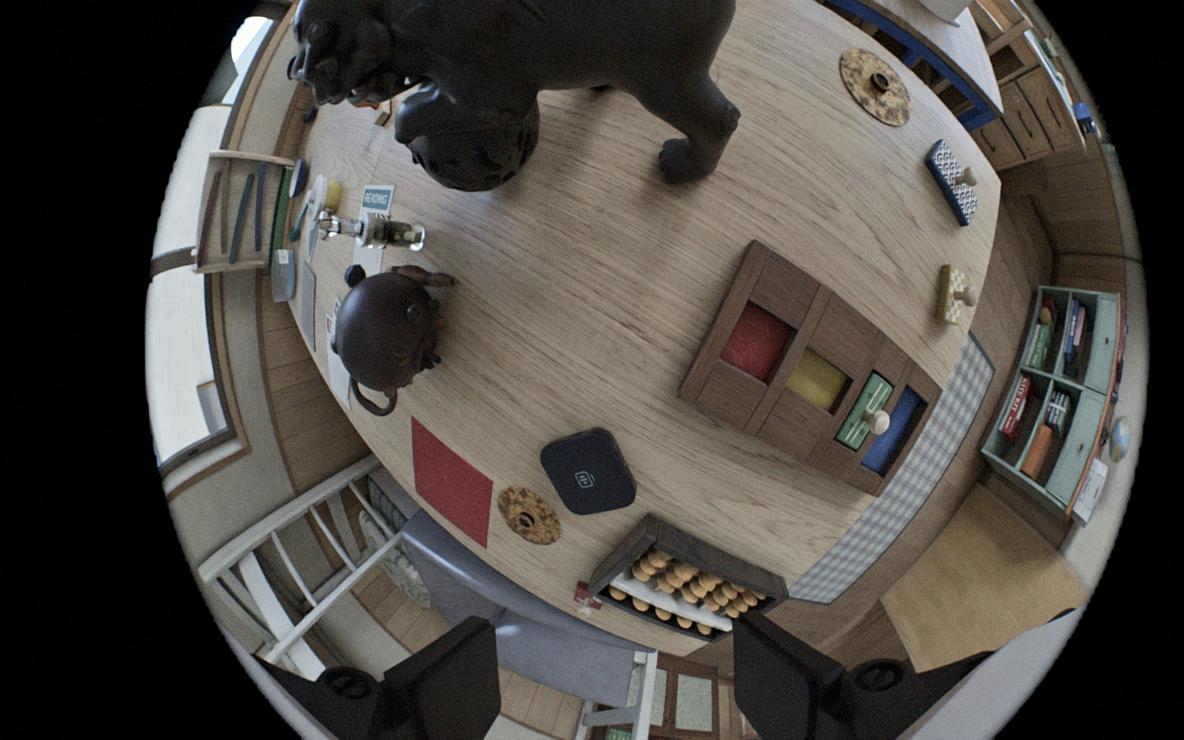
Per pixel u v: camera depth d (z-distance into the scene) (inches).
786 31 5.36
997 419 27.44
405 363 6.58
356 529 36.54
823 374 7.24
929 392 6.32
